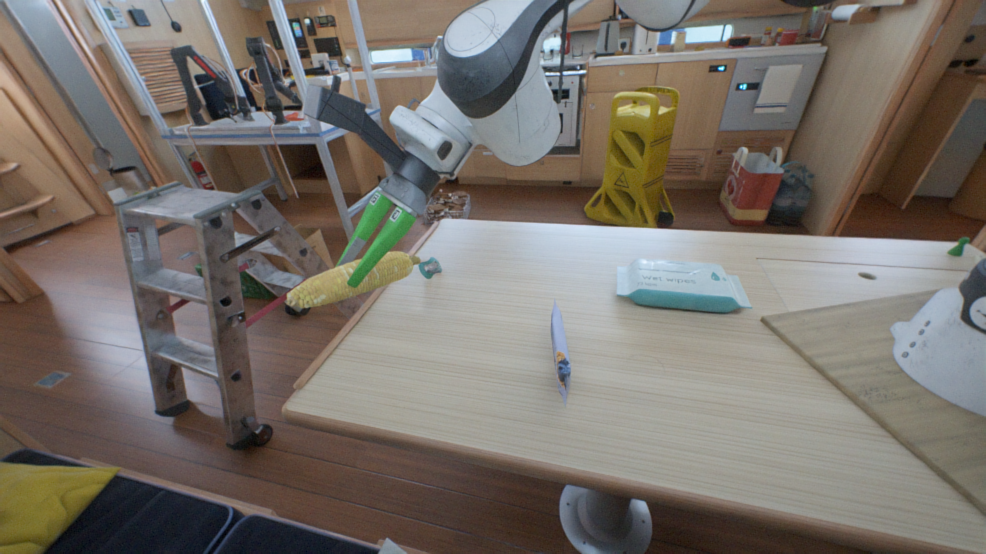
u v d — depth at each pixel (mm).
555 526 1032
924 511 355
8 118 2916
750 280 668
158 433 1378
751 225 2343
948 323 436
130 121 2645
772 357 520
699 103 2526
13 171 2864
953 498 362
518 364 542
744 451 413
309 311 1934
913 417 421
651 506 1057
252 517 689
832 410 447
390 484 1160
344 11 3197
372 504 1114
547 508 1071
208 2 3066
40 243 2910
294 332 1802
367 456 1243
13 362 1766
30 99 2773
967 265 661
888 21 1781
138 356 1738
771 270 689
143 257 1248
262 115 2757
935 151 2198
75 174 3130
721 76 2413
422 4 3024
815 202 2219
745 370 505
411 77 2894
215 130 2264
